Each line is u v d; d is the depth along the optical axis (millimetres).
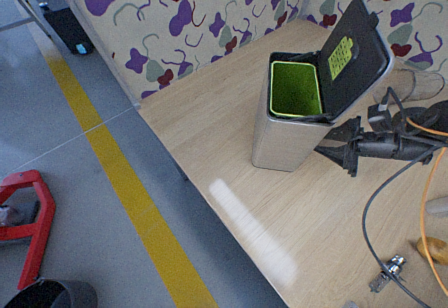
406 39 643
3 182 1155
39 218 1046
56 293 916
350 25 287
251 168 484
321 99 375
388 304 339
